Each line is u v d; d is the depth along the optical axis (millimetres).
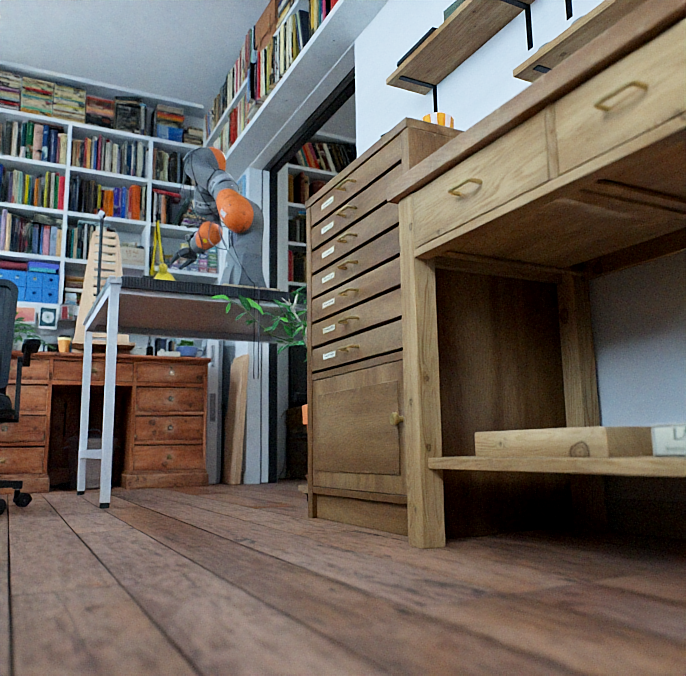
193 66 4616
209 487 3933
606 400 1707
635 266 1652
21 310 4309
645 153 985
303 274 5321
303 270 5327
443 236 1405
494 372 1694
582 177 1070
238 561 1293
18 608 934
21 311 4308
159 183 4874
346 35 3142
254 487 3843
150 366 4048
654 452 1069
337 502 1948
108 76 4721
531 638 742
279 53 3582
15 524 2055
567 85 1088
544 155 1145
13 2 3931
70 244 4727
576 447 1175
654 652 685
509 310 1751
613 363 1694
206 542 1570
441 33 2201
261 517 2131
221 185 3222
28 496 2743
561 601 913
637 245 1591
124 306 3176
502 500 1643
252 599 962
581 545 1414
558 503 1725
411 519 1446
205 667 664
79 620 861
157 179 4878
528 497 1682
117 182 4831
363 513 1803
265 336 4060
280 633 782
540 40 2015
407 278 1523
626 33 976
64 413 4318
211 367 4440
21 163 4487
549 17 1986
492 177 1269
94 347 4123
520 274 1696
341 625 812
